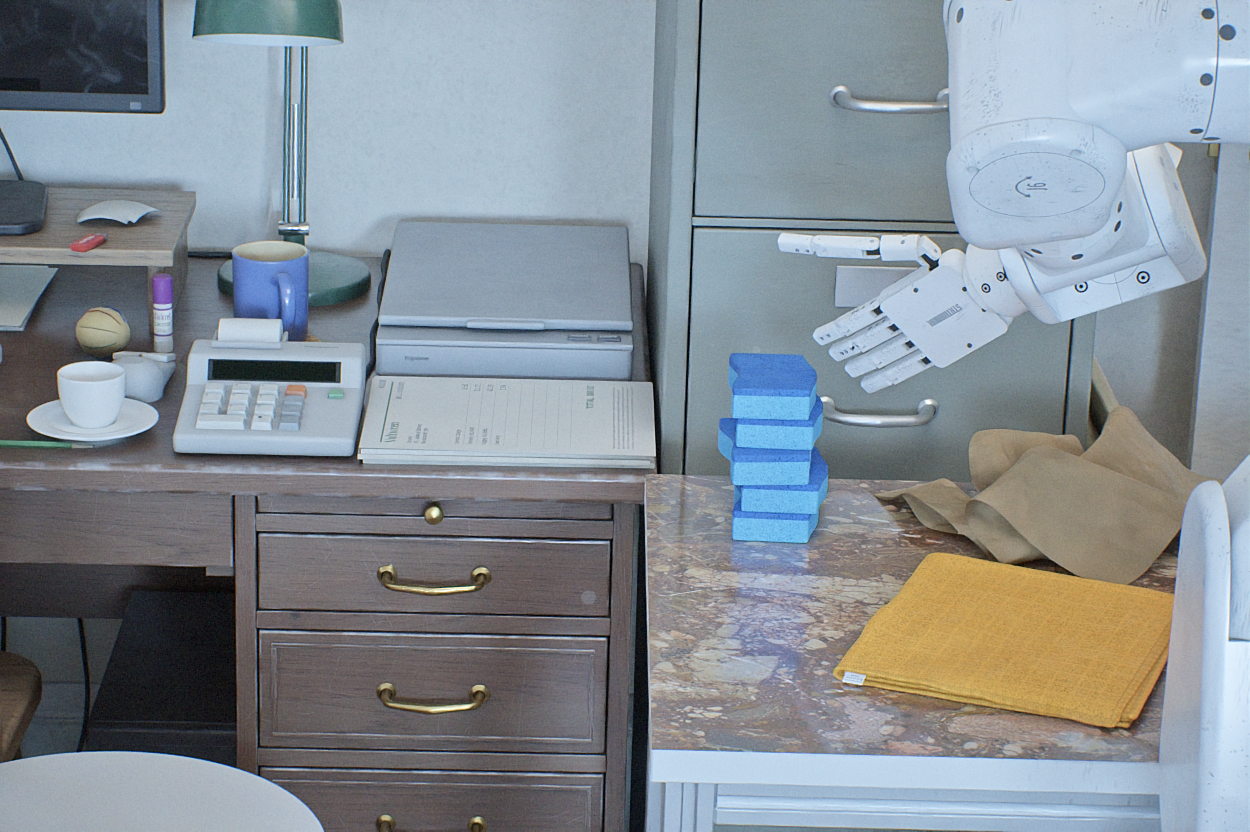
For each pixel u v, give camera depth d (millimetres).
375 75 3658
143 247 3366
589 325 3287
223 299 3522
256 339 3187
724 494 2834
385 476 3024
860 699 2423
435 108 3672
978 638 2510
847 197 3025
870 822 2358
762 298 3056
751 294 3054
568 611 3103
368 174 3696
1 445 3052
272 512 3070
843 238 2624
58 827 2796
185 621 3642
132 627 3621
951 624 2529
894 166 3016
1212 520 1964
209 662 3535
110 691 3454
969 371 3082
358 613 3101
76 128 3674
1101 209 1975
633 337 3435
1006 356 3078
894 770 2334
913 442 3105
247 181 3697
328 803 3166
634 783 3748
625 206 3712
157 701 3433
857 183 3020
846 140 3007
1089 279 2218
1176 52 1892
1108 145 1917
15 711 3173
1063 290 2291
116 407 3085
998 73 1929
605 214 3715
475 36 3645
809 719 2386
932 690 2435
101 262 3360
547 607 3101
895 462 3111
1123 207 2092
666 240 3078
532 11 3637
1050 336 3072
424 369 3264
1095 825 2359
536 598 3098
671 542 2720
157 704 3426
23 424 3116
